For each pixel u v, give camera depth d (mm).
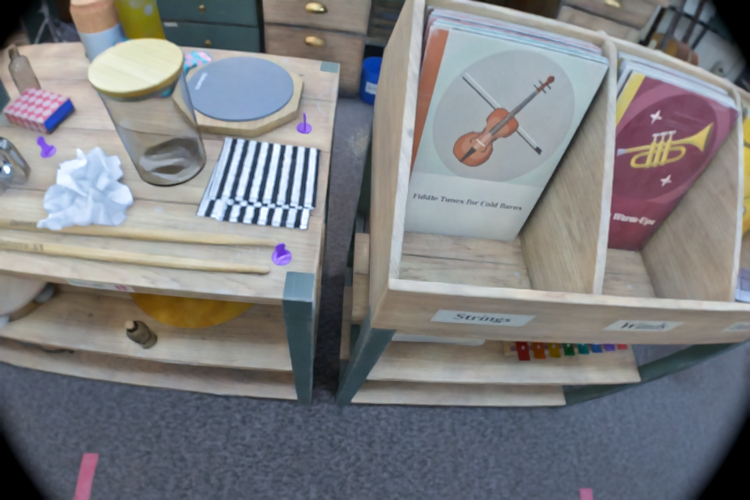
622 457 1156
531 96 439
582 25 1507
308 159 537
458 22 401
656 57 445
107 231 419
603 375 852
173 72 370
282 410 1104
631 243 639
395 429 1123
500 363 834
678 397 1305
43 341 671
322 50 1667
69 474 893
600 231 432
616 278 614
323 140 572
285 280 435
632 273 626
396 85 471
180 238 431
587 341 551
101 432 978
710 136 477
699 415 1271
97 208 416
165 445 995
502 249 610
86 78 579
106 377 978
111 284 402
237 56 633
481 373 815
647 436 1206
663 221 605
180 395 1078
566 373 842
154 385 992
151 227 445
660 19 1817
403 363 802
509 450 1132
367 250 946
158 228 446
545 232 550
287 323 491
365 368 700
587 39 435
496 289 413
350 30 1583
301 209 491
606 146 430
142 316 738
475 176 524
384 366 792
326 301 1320
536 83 427
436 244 595
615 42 435
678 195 558
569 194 498
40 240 410
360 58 1700
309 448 1058
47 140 494
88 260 408
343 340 1152
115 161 477
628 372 865
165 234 428
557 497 1066
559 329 499
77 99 548
